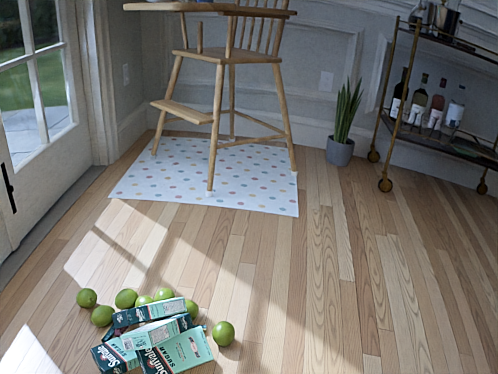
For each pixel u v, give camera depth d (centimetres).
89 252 136.4
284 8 116.7
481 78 139.2
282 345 108.7
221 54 132.3
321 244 139.4
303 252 135.9
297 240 140.6
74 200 160.4
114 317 103.4
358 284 125.5
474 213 167.0
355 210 157.3
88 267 131.0
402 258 136.2
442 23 103.3
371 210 158.3
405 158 190.8
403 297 122.1
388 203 163.9
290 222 148.5
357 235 144.5
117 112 176.7
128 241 140.0
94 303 115.7
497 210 173.5
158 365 98.3
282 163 185.2
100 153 178.6
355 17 140.8
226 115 202.6
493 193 184.3
